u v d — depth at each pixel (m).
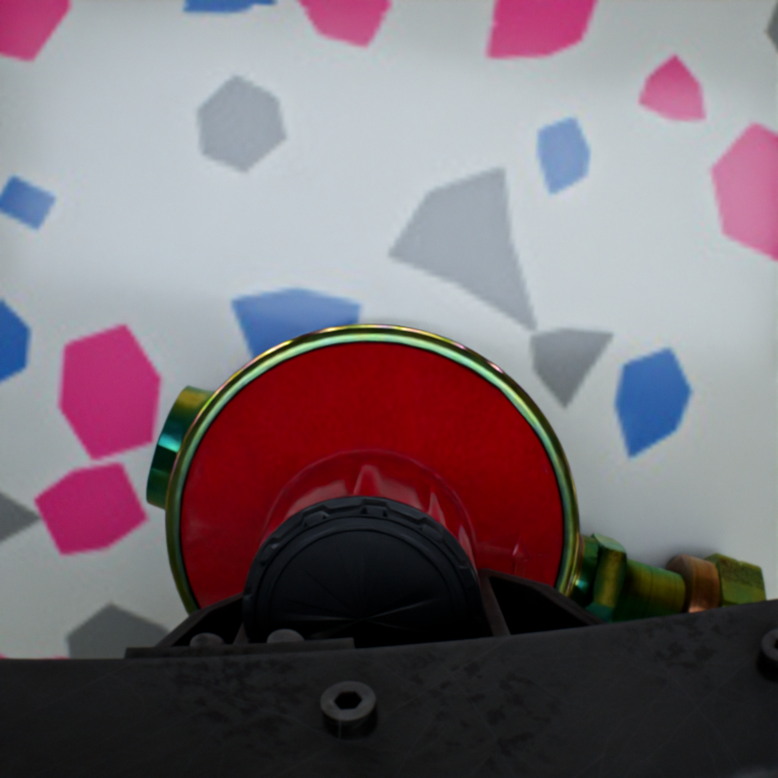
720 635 0.078
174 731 0.072
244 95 0.182
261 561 0.118
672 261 0.185
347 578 0.119
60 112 0.182
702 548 0.190
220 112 0.182
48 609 0.192
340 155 0.183
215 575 0.158
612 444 0.188
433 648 0.080
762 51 0.180
